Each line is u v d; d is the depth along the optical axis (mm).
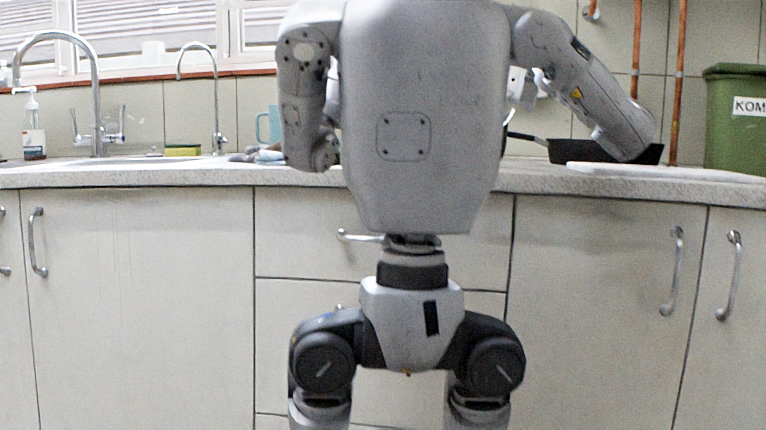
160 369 1536
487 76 825
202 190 1377
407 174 883
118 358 1567
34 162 1975
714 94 1243
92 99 1898
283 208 1330
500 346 956
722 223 1049
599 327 1179
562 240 1160
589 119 930
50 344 1622
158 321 1502
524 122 1604
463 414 1048
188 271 1442
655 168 1181
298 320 1388
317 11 868
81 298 1555
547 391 1248
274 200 1331
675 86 1408
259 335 1428
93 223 1487
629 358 1174
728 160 1243
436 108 846
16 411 1720
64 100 2030
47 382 1659
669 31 1414
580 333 1195
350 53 849
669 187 1050
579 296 1177
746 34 1349
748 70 1147
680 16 1355
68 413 1664
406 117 856
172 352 1513
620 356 1179
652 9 1414
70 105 2028
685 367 1140
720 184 1018
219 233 1392
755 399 1106
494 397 995
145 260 1470
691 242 1077
